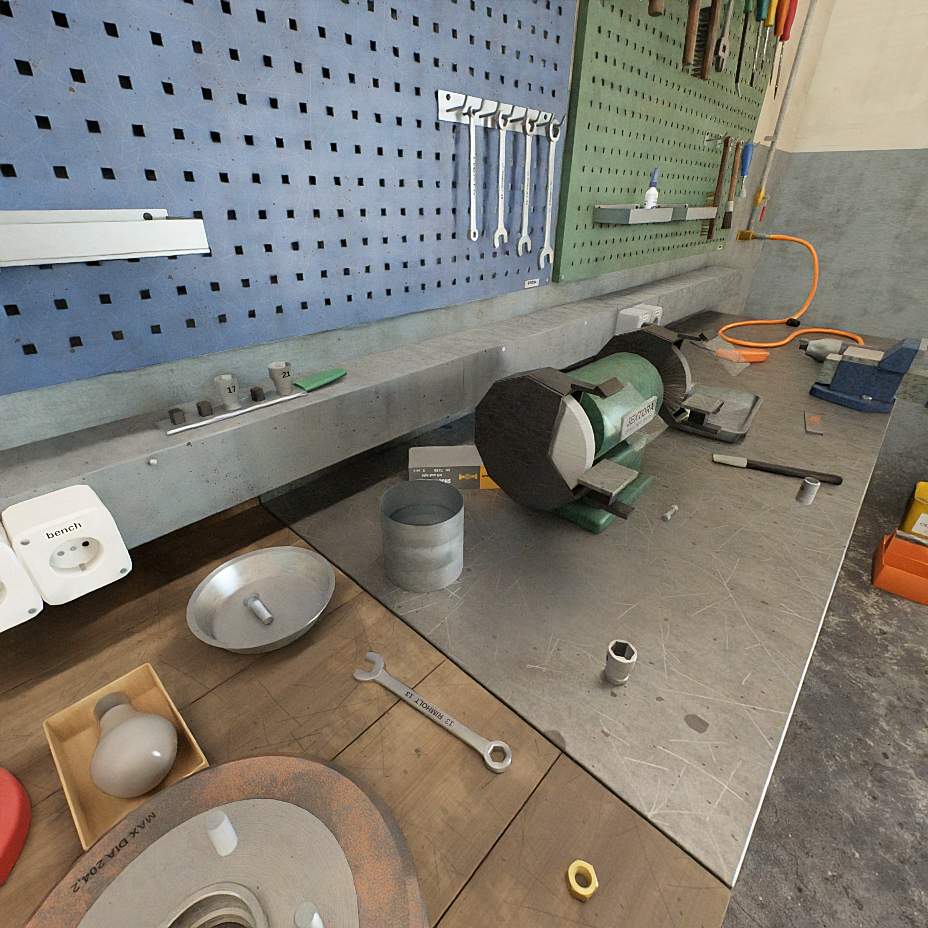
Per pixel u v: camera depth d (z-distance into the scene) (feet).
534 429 1.852
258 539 2.148
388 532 1.799
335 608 1.802
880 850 3.636
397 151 2.260
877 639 5.381
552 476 1.876
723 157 4.877
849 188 6.758
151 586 1.885
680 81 3.930
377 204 2.279
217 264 1.859
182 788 1.045
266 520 2.272
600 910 1.053
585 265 3.835
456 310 3.023
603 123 3.362
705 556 2.095
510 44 2.530
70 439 1.696
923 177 6.249
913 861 3.579
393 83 2.130
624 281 4.576
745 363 4.537
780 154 6.735
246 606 1.712
